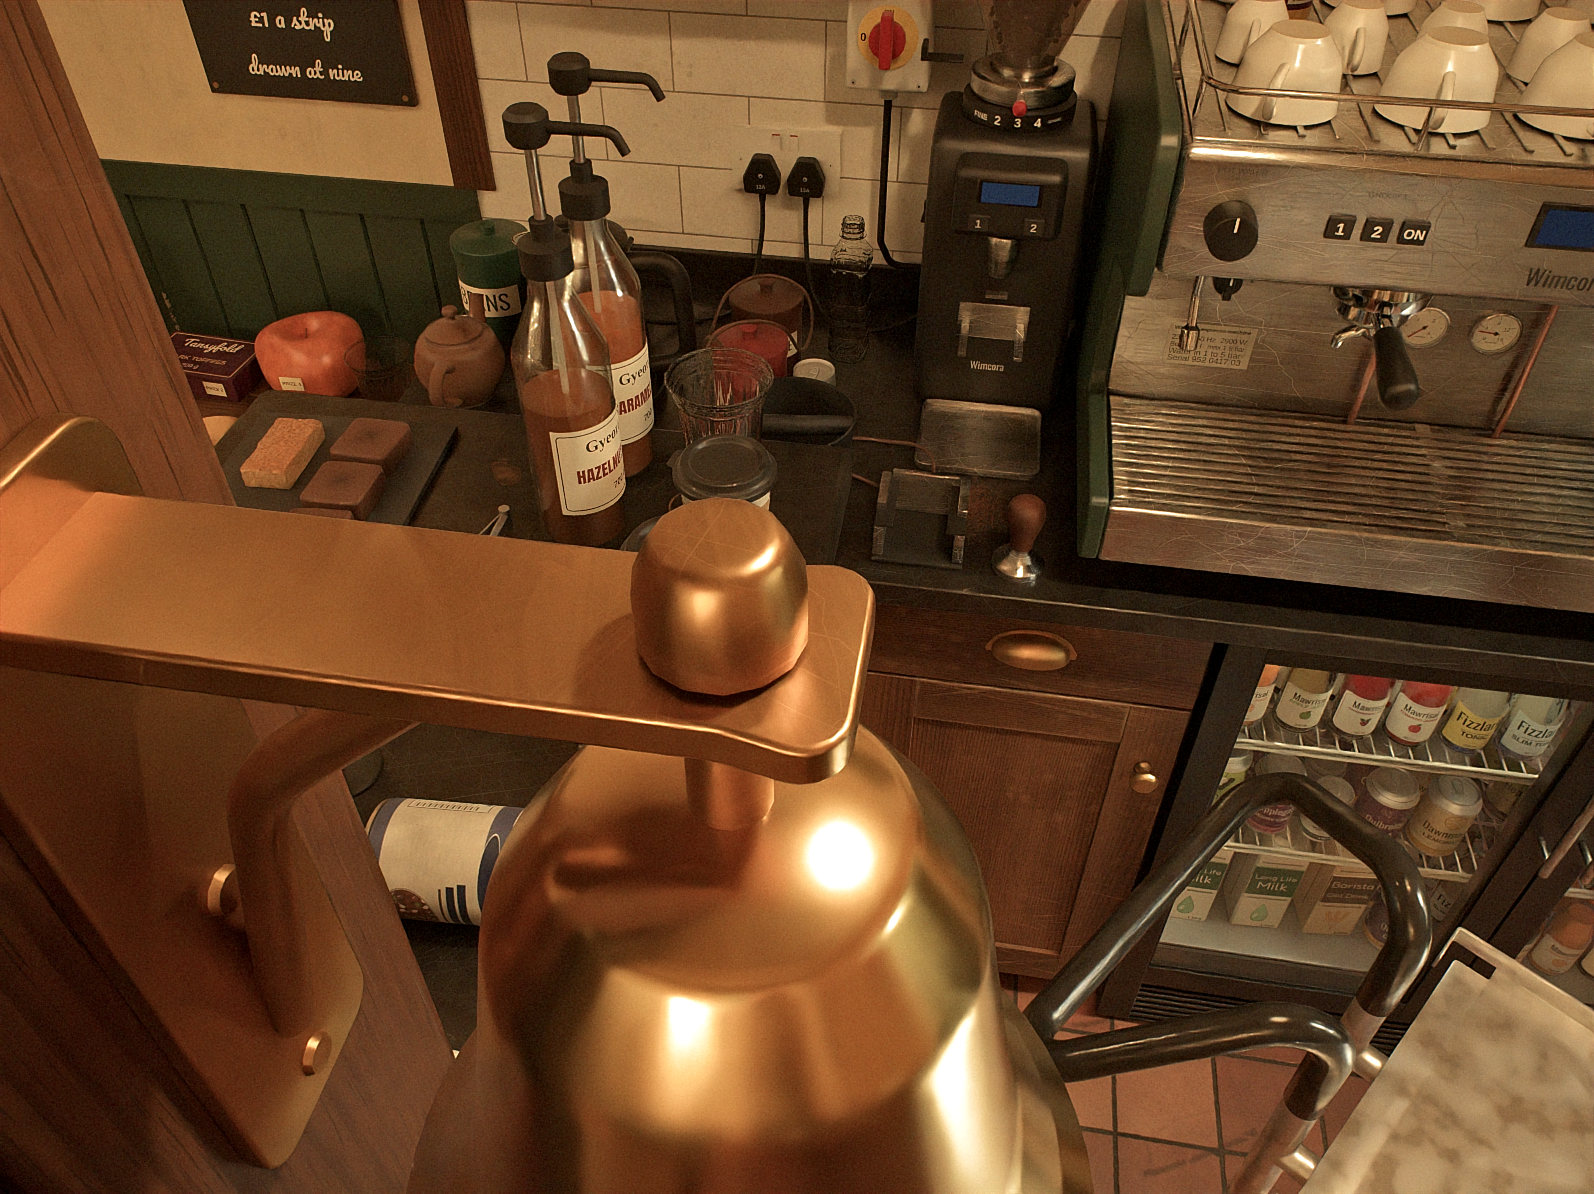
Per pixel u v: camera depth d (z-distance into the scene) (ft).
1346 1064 2.700
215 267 6.246
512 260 5.249
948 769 5.216
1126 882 5.501
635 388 3.535
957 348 4.918
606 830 0.496
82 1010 0.555
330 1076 0.811
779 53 5.055
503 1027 0.506
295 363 5.840
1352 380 4.295
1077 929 5.811
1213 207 3.418
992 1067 0.568
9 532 0.458
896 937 0.482
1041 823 5.359
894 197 5.393
